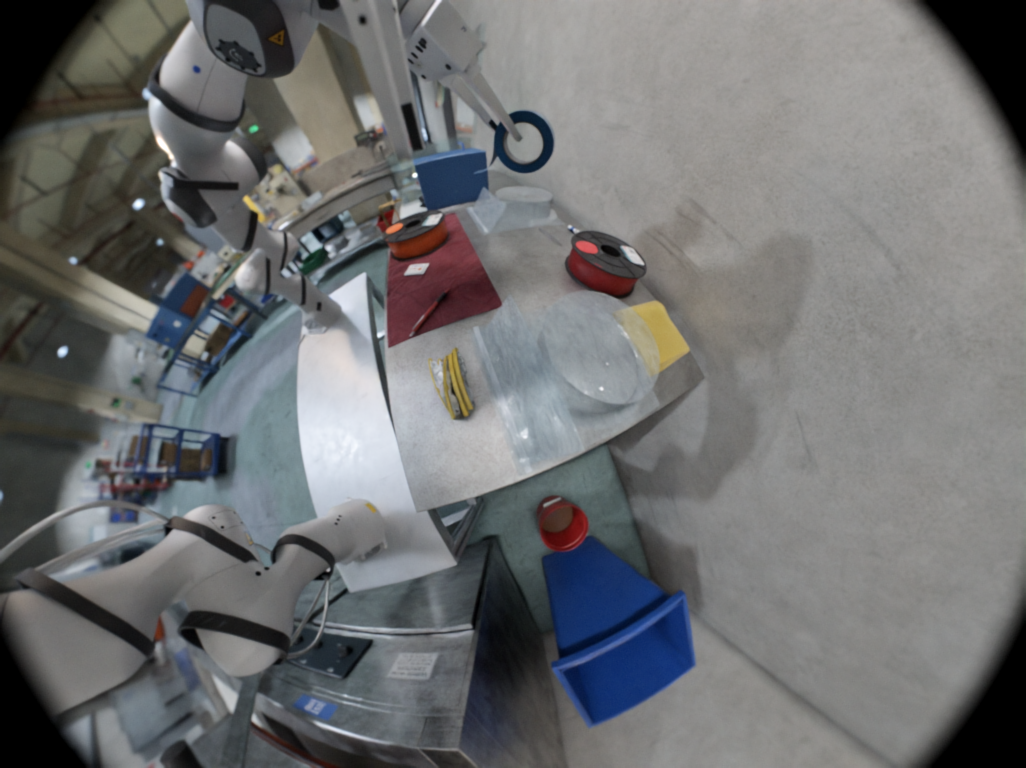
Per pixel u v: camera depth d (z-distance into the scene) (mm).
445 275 381
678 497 471
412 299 359
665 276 337
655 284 377
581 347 319
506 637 289
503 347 318
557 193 523
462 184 440
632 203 305
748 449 228
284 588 81
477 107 92
